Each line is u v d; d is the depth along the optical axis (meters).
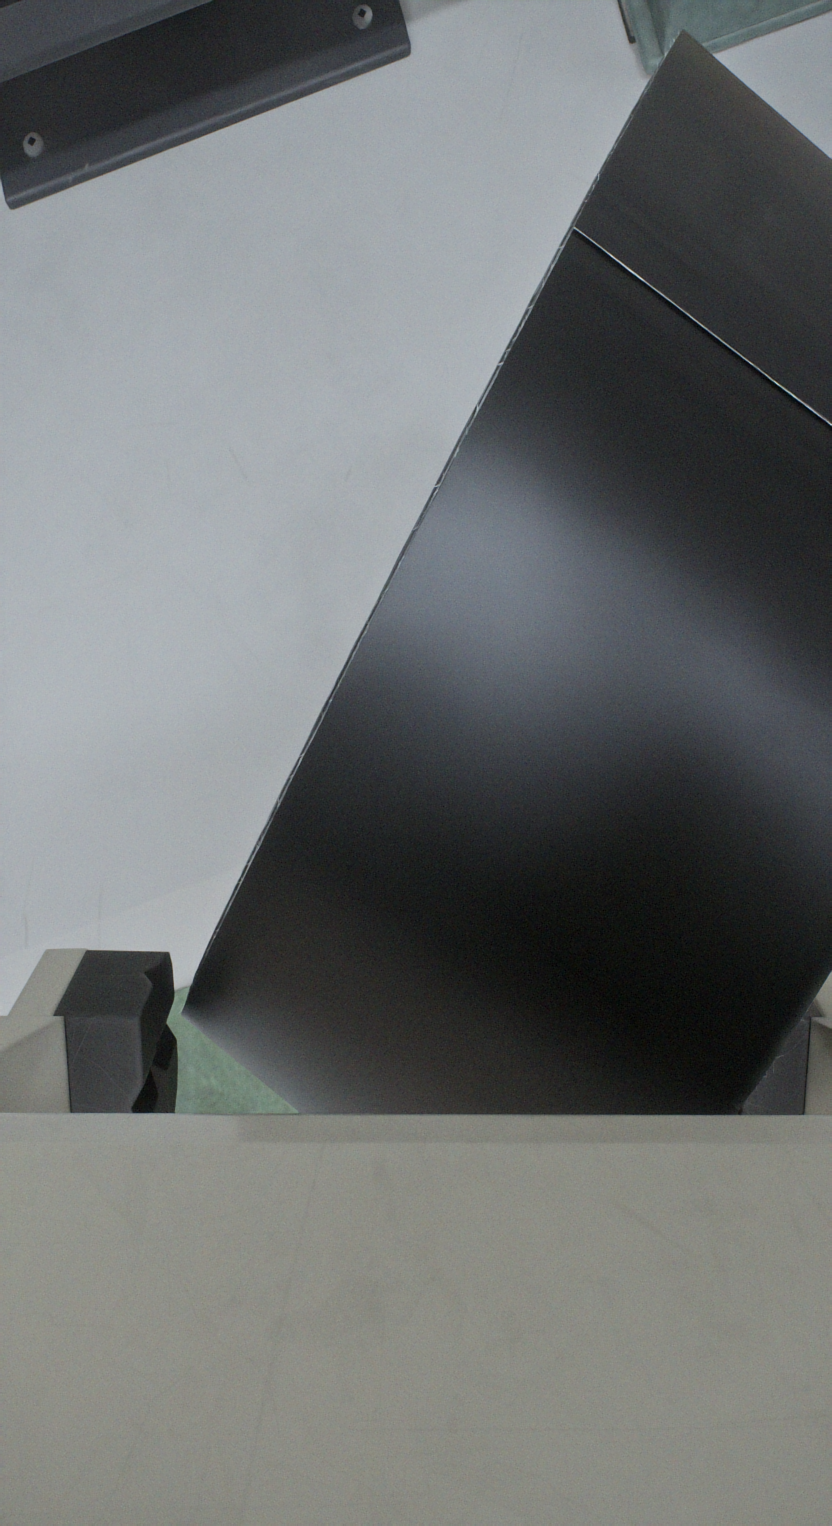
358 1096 0.138
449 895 0.120
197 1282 0.084
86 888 0.425
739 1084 0.120
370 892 0.122
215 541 0.444
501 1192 0.091
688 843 0.116
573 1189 0.092
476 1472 0.071
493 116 0.465
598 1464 0.071
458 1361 0.078
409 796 0.118
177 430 0.452
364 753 0.117
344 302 0.457
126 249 0.466
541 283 0.118
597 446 0.114
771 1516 0.068
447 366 0.449
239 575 0.441
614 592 0.114
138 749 0.433
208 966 0.136
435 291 0.455
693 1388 0.076
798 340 0.120
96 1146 0.096
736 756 0.115
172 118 0.468
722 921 0.116
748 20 0.449
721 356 0.118
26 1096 0.131
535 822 0.117
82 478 0.452
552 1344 0.079
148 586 0.443
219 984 0.137
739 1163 0.094
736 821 0.115
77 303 0.464
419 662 0.115
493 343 0.450
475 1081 0.128
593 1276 0.084
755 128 0.133
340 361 0.453
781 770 0.115
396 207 0.462
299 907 0.125
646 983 0.119
